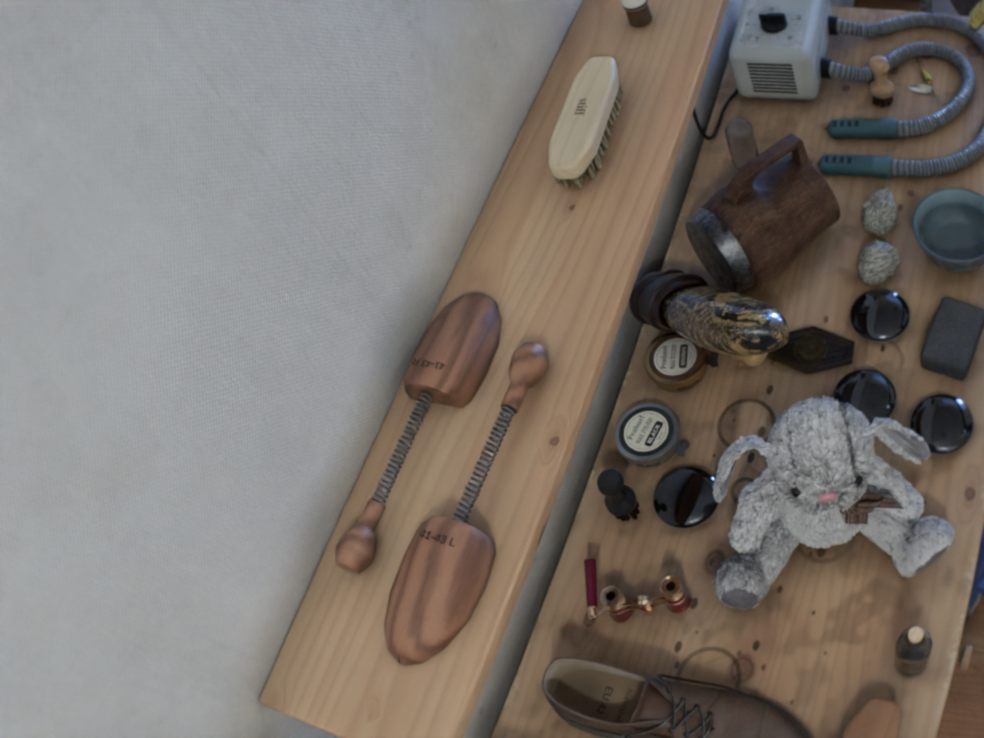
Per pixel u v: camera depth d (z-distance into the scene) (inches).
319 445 29.45
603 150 35.31
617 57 38.08
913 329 43.36
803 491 33.95
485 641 26.36
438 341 31.61
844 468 33.24
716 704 35.53
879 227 46.38
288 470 28.30
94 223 21.04
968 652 43.22
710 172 53.61
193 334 24.35
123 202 21.72
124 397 22.53
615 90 35.36
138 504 23.25
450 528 27.33
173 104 22.59
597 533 44.09
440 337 31.72
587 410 29.98
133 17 20.92
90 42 19.96
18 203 19.04
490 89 35.54
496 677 41.94
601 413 48.38
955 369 40.28
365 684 26.93
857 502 35.42
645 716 35.21
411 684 26.42
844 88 53.42
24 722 20.12
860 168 48.81
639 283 47.16
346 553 28.31
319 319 28.75
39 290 19.90
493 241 34.77
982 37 50.44
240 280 25.63
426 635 26.45
